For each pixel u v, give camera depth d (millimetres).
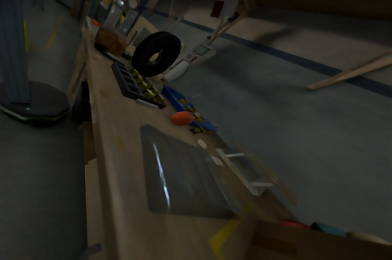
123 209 124
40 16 2659
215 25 711
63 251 579
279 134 447
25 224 573
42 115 750
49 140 905
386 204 294
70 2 4903
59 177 778
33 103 769
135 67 512
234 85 585
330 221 344
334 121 365
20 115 741
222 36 669
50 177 752
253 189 324
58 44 2162
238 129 545
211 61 695
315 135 387
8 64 464
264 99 494
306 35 435
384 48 325
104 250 149
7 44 400
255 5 558
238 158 446
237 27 617
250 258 163
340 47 377
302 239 185
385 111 311
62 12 4105
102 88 279
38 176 723
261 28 540
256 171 478
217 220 186
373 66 324
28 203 625
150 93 334
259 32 543
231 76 602
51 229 606
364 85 338
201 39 770
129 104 297
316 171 375
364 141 326
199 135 428
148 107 350
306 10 437
